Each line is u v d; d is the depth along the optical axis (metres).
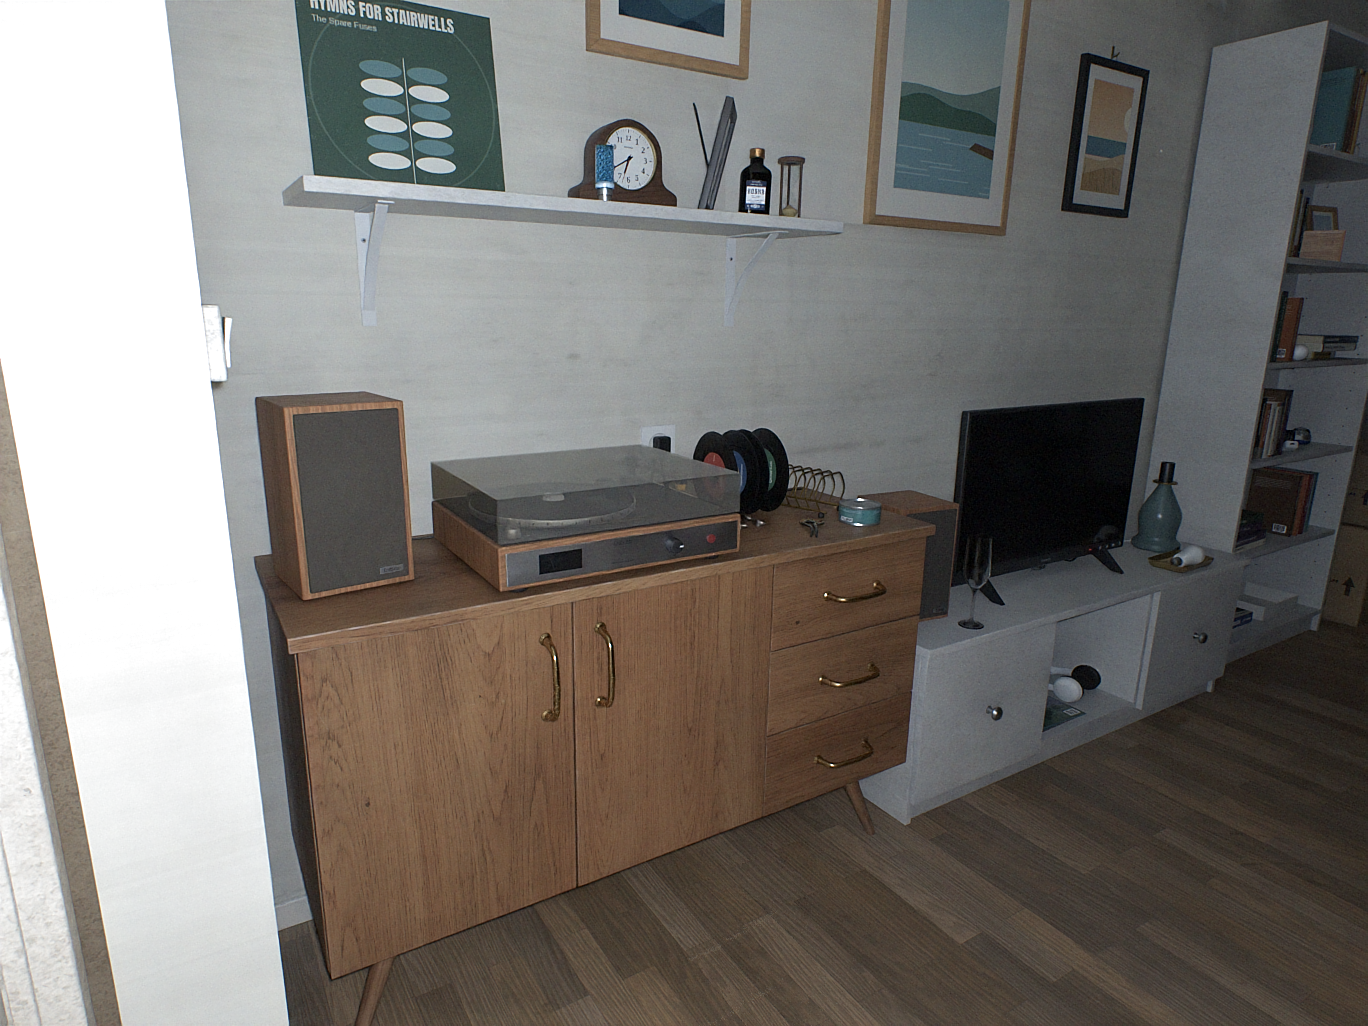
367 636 1.112
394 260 1.437
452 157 1.410
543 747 1.309
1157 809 1.996
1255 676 2.739
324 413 1.147
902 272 2.065
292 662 1.137
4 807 0.714
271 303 1.352
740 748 1.535
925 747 1.865
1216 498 2.657
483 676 1.228
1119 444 2.306
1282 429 2.737
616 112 1.589
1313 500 3.100
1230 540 2.636
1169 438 2.761
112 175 0.697
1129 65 2.314
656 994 1.438
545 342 1.613
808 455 2.031
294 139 1.320
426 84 1.381
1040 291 2.358
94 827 0.795
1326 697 2.595
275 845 1.545
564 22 1.502
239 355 1.344
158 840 0.828
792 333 1.925
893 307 2.074
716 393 1.849
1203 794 2.061
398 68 1.357
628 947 1.543
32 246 0.680
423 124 1.382
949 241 2.127
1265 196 2.444
